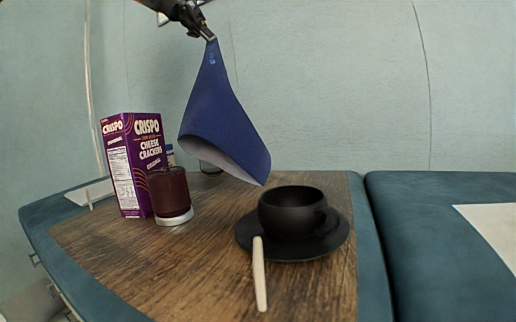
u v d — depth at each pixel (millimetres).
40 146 816
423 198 294
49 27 717
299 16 500
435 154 437
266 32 561
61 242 300
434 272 140
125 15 787
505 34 174
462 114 361
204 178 654
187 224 346
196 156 500
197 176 694
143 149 399
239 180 579
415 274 153
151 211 417
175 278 211
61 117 929
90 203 462
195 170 844
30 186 761
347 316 132
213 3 595
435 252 165
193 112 414
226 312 160
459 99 354
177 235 310
